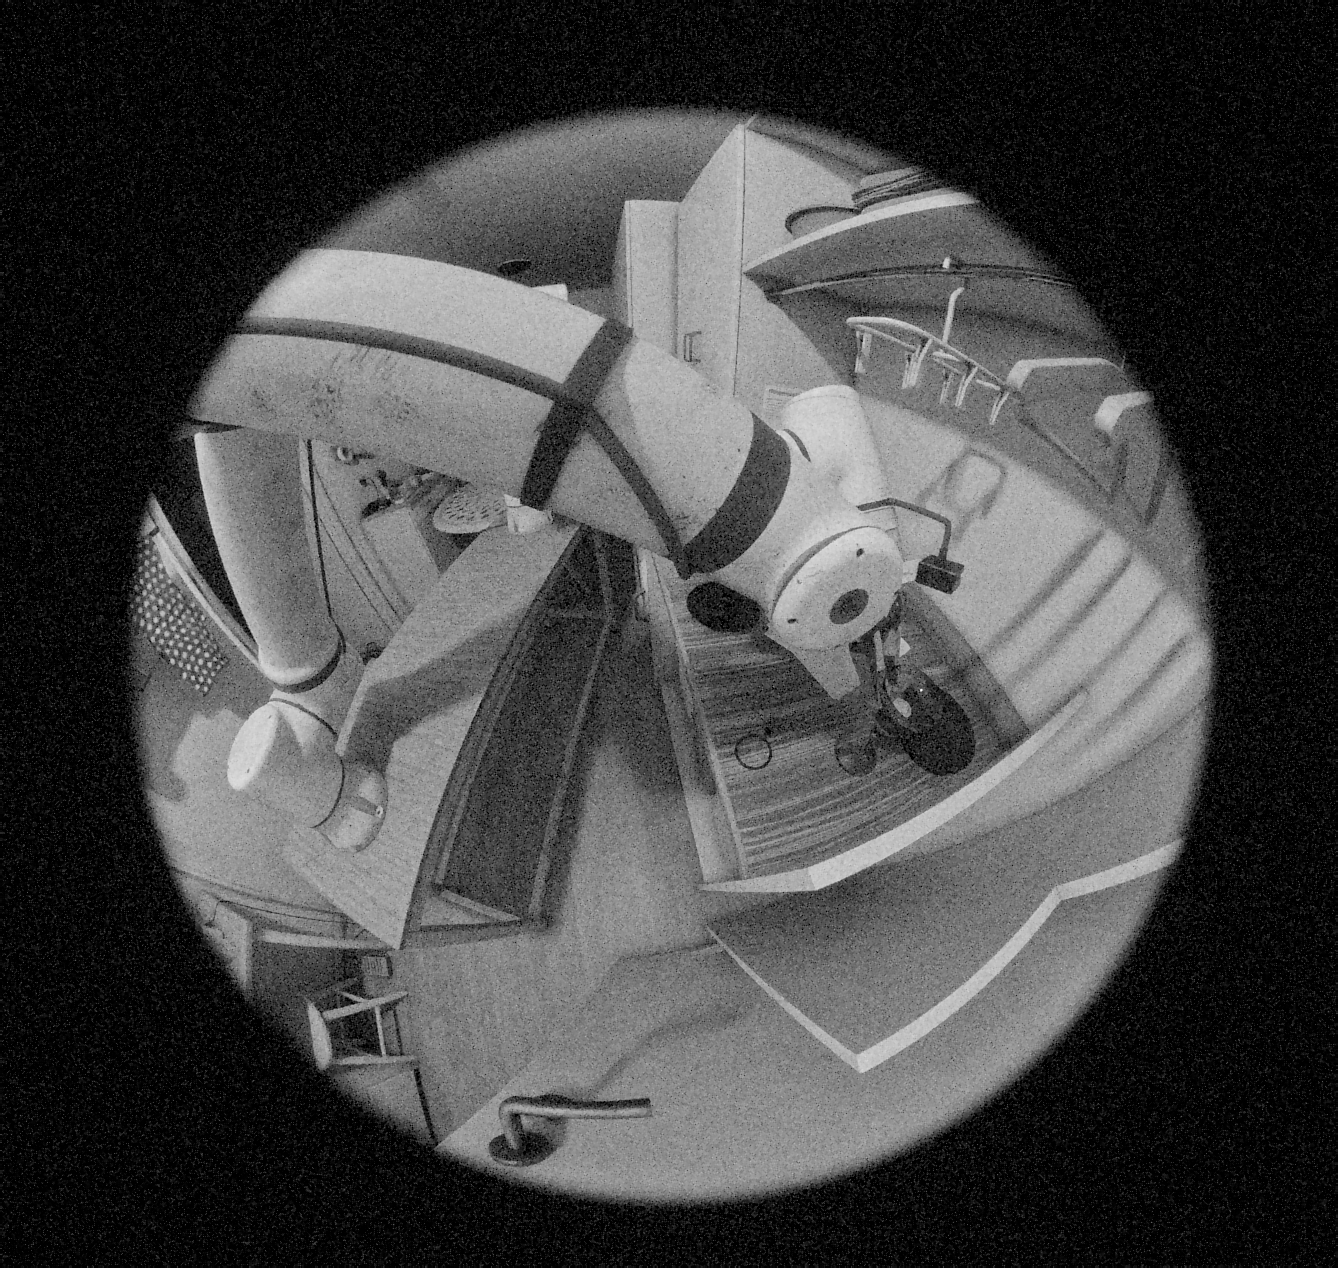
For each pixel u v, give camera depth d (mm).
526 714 1503
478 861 1028
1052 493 268
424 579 1760
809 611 179
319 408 56
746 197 253
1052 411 204
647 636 1848
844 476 262
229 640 497
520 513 1041
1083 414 151
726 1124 85
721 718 512
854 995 169
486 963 760
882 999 141
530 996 702
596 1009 389
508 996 687
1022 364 67
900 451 595
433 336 58
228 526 117
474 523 1409
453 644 728
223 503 100
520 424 90
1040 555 327
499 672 695
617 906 967
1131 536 144
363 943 545
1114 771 184
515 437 94
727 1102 114
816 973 253
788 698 535
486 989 689
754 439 122
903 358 457
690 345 732
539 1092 128
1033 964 98
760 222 307
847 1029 122
